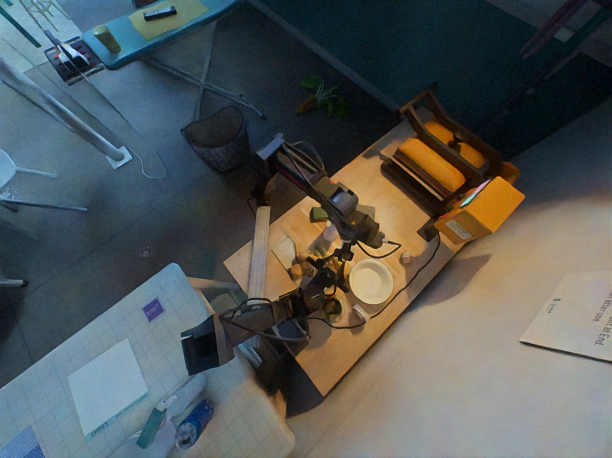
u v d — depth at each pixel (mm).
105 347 672
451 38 1450
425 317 711
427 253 879
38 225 1749
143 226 1751
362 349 763
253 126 2098
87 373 648
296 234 899
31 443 593
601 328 317
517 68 1300
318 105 2192
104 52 1124
